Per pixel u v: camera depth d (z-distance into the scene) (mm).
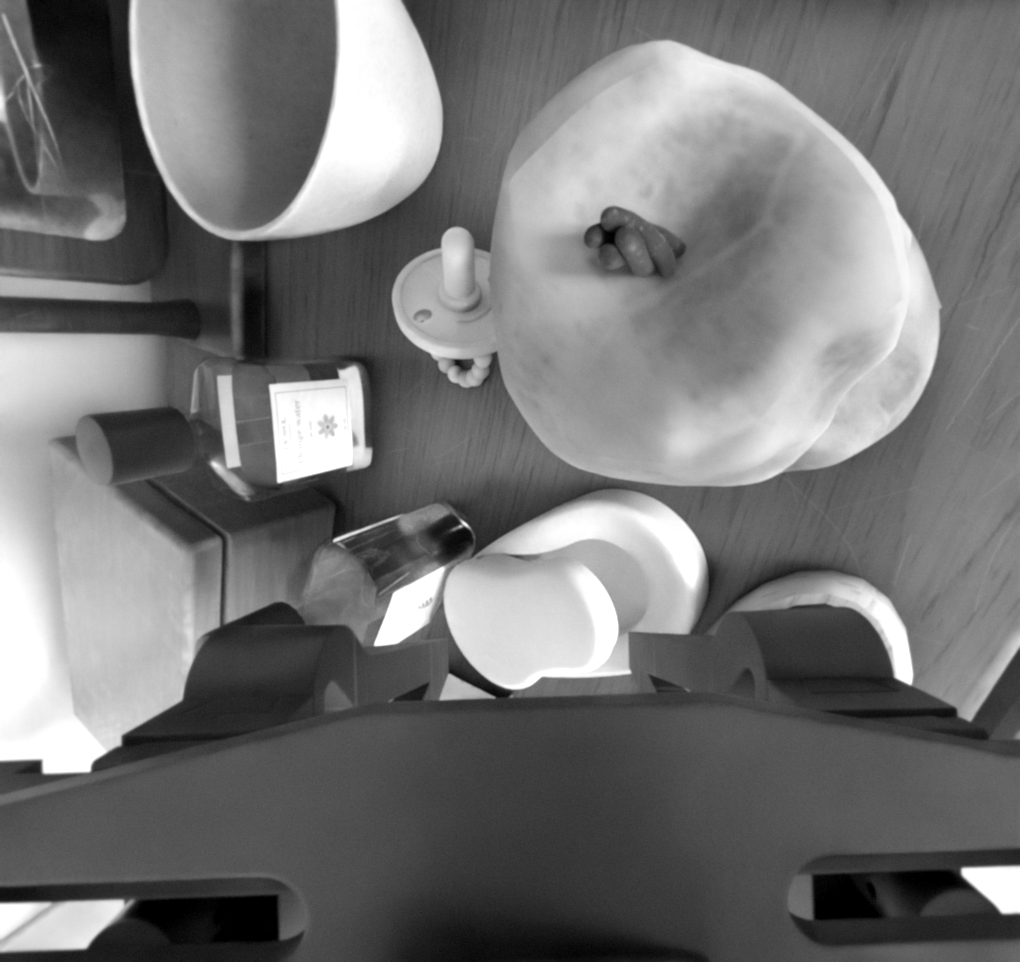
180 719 74
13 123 202
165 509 245
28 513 340
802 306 70
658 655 131
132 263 245
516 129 198
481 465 240
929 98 141
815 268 68
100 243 234
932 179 145
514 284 86
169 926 58
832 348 72
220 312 278
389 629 218
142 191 239
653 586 195
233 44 201
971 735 65
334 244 254
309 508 277
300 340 280
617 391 83
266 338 293
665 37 168
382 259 242
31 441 328
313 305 270
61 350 325
